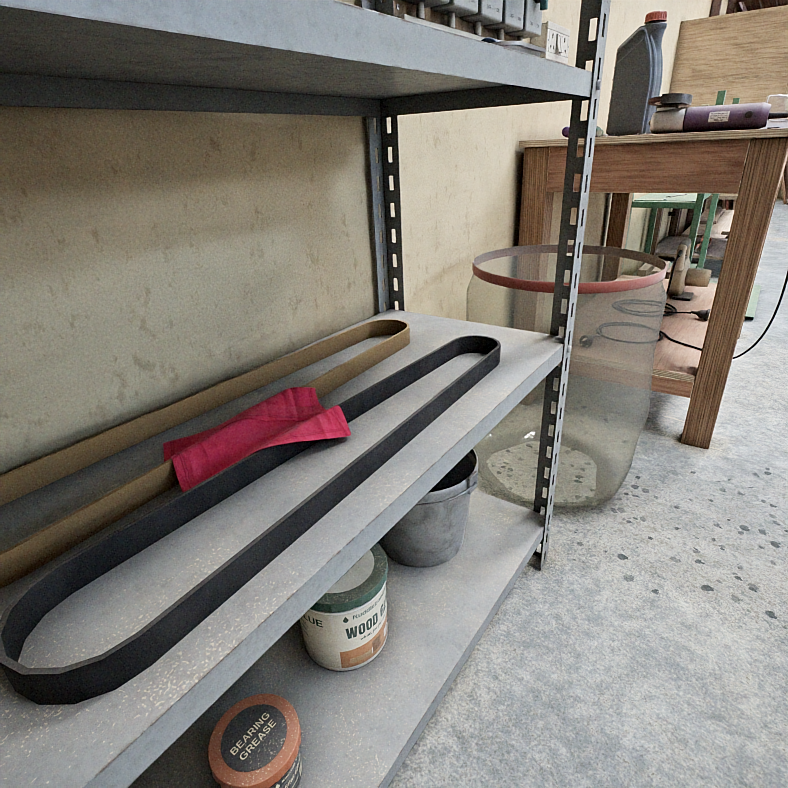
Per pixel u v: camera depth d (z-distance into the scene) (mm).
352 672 772
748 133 1162
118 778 304
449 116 1159
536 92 782
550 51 1405
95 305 621
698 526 1199
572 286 833
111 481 557
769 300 2767
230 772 577
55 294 583
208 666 350
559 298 885
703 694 840
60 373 606
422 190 1135
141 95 599
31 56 426
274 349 877
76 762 298
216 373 789
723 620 965
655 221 3157
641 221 3104
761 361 2041
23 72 497
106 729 314
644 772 740
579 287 997
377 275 1049
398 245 1036
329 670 777
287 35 288
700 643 924
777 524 1194
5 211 528
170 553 451
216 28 253
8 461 581
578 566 1103
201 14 246
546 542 1086
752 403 1729
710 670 877
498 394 709
